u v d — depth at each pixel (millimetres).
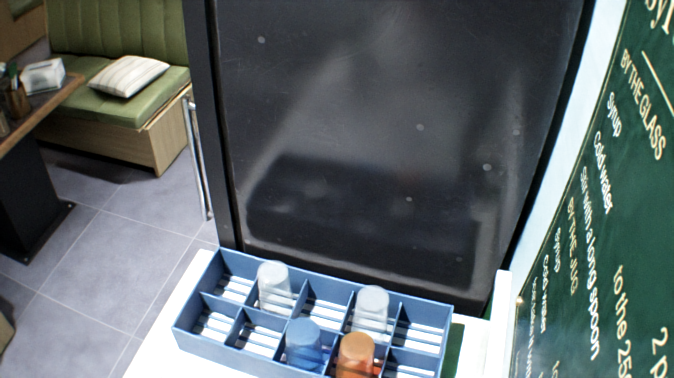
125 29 2685
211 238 2356
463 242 944
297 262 1122
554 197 704
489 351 794
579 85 657
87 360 1802
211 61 838
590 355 337
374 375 928
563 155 695
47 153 2795
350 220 989
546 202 755
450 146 814
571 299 429
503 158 798
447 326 929
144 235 2343
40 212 2234
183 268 2210
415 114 793
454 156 824
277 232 1074
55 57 2888
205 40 806
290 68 801
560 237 527
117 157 2645
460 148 811
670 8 285
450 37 691
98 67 2748
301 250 1091
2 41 3637
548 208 731
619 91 397
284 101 847
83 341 1867
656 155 294
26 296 1995
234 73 836
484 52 691
